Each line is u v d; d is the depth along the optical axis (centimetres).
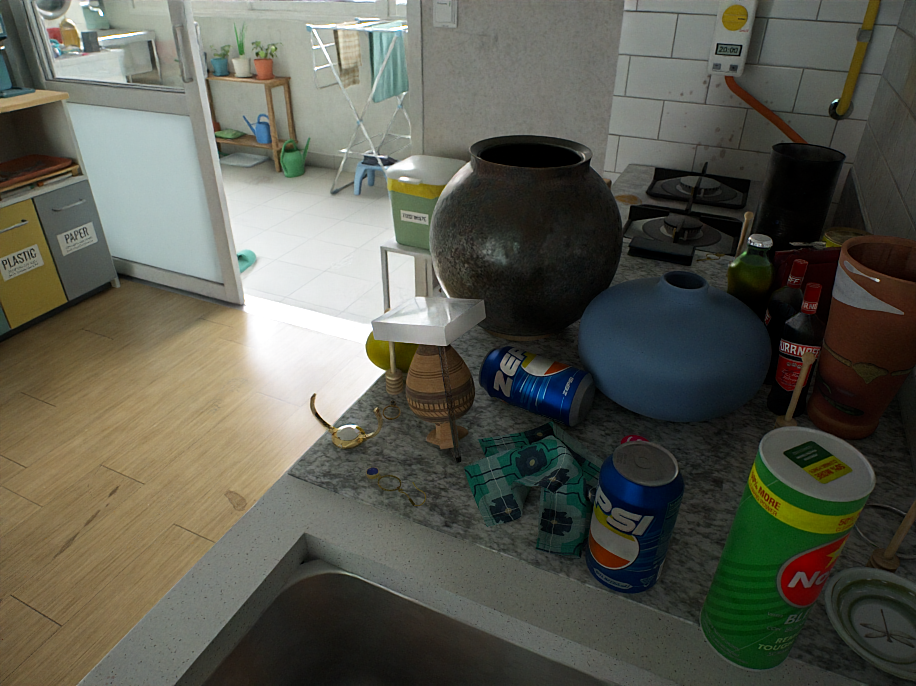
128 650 46.9
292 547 55.5
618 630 48.6
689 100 156.0
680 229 118.2
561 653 49.2
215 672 49.0
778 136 151.3
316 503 59.8
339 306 273.2
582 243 71.5
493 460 62.1
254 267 306.7
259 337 251.4
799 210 91.0
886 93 126.5
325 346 245.8
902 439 67.1
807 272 74.1
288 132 446.8
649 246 106.5
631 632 48.4
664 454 47.7
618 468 46.4
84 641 139.7
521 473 61.3
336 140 432.8
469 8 169.0
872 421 65.4
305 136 442.2
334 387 222.8
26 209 240.0
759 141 153.6
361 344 247.0
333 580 57.5
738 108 152.1
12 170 249.2
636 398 64.9
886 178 109.5
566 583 52.3
